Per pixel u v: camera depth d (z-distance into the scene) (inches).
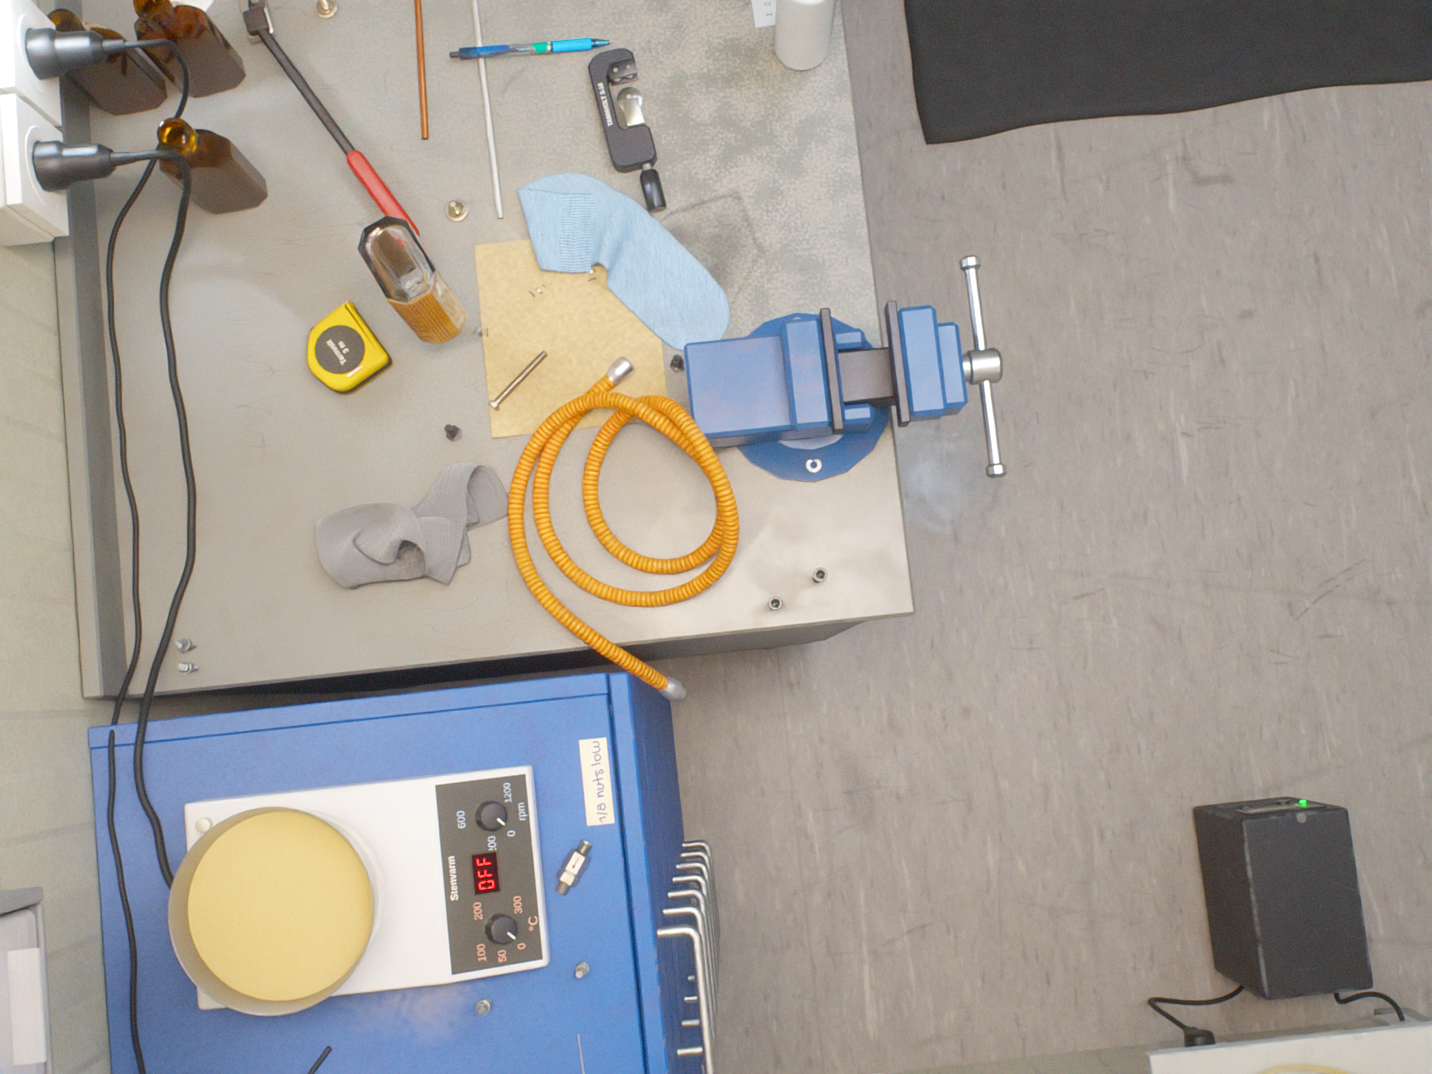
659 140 55.58
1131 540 89.62
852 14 92.91
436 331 50.92
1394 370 90.60
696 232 55.23
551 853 51.09
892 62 92.59
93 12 56.13
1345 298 91.05
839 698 88.74
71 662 50.94
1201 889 87.58
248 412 54.61
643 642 53.83
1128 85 91.99
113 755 51.23
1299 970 78.66
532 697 51.60
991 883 87.65
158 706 58.27
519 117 55.68
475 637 53.78
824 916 87.49
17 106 46.04
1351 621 89.11
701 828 88.01
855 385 51.38
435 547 51.94
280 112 55.73
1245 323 90.91
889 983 87.10
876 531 54.12
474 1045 50.47
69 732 50.21
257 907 46.04
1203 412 90.38
